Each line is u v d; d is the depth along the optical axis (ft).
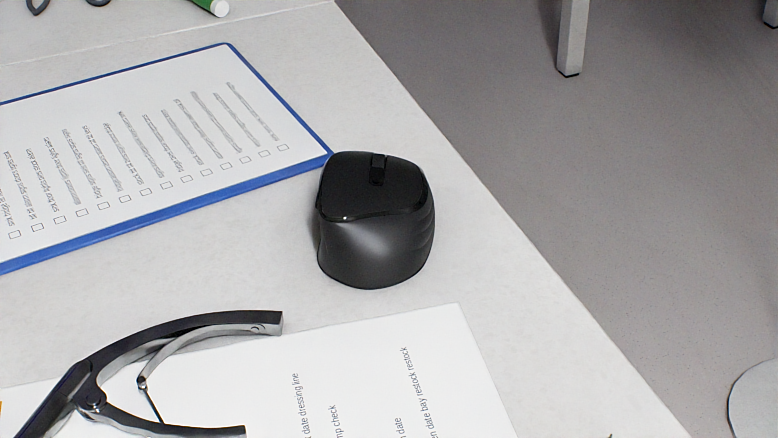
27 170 2.280
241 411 1.670
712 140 6.985
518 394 1.681
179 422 1.655
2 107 2.526
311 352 1.780
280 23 2.908
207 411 1.673
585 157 6.865
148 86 2.590
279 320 1.805
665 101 7.450
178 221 2.121
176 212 2.132
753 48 8.096
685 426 4.874
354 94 2.546
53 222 2.110
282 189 2.206
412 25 8.671
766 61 7.907
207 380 1.732
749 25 8.440
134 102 2.523
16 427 1.658
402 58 8.169
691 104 7.400
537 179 6.666
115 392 1.716
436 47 8.309
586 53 8.127
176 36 2.861
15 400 1.709
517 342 1.783
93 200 2.172
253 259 2.006
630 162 6.794
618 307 5.598
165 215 2.123
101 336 1.835
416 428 1.626
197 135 2.380
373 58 2.706
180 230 2.095
